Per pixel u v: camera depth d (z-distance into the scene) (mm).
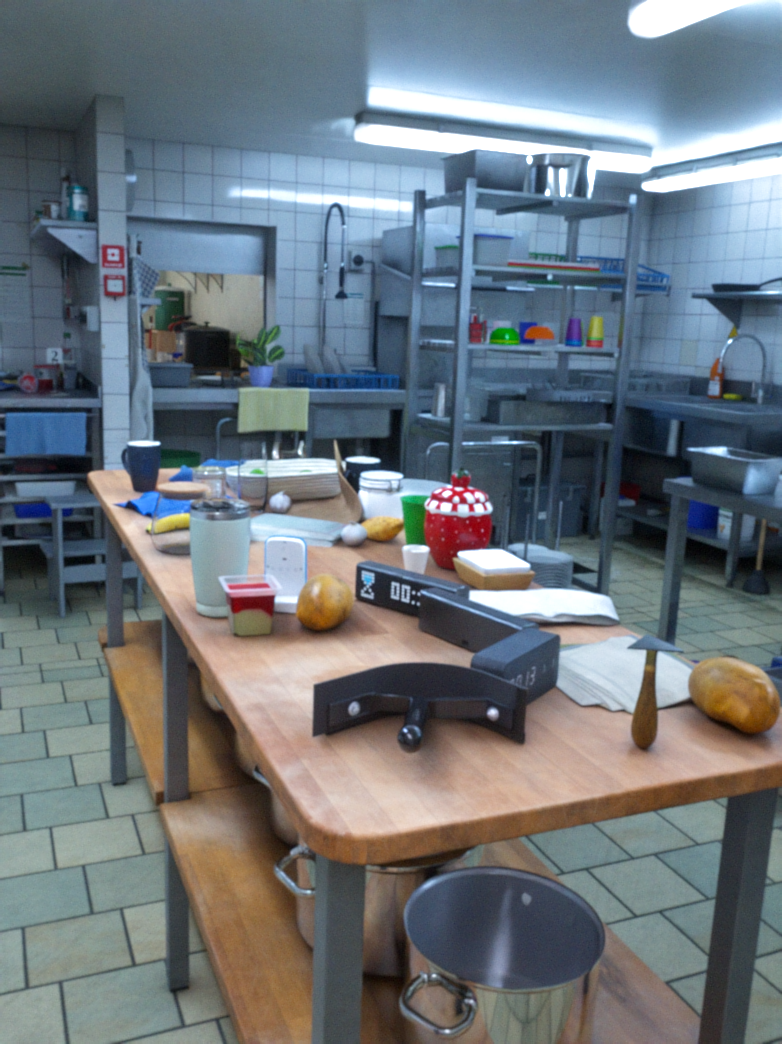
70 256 5097
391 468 5720
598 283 4091
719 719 1100
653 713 1029
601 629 1451
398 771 971
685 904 2242
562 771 984
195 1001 1864
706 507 5342
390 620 1455
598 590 4235
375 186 5698
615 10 2782
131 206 4356
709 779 987
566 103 3972
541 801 921
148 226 5463
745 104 3871
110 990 1885
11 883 2221
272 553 1489
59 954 1984
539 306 6277
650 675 1024
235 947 1391
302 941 1410
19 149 4948
